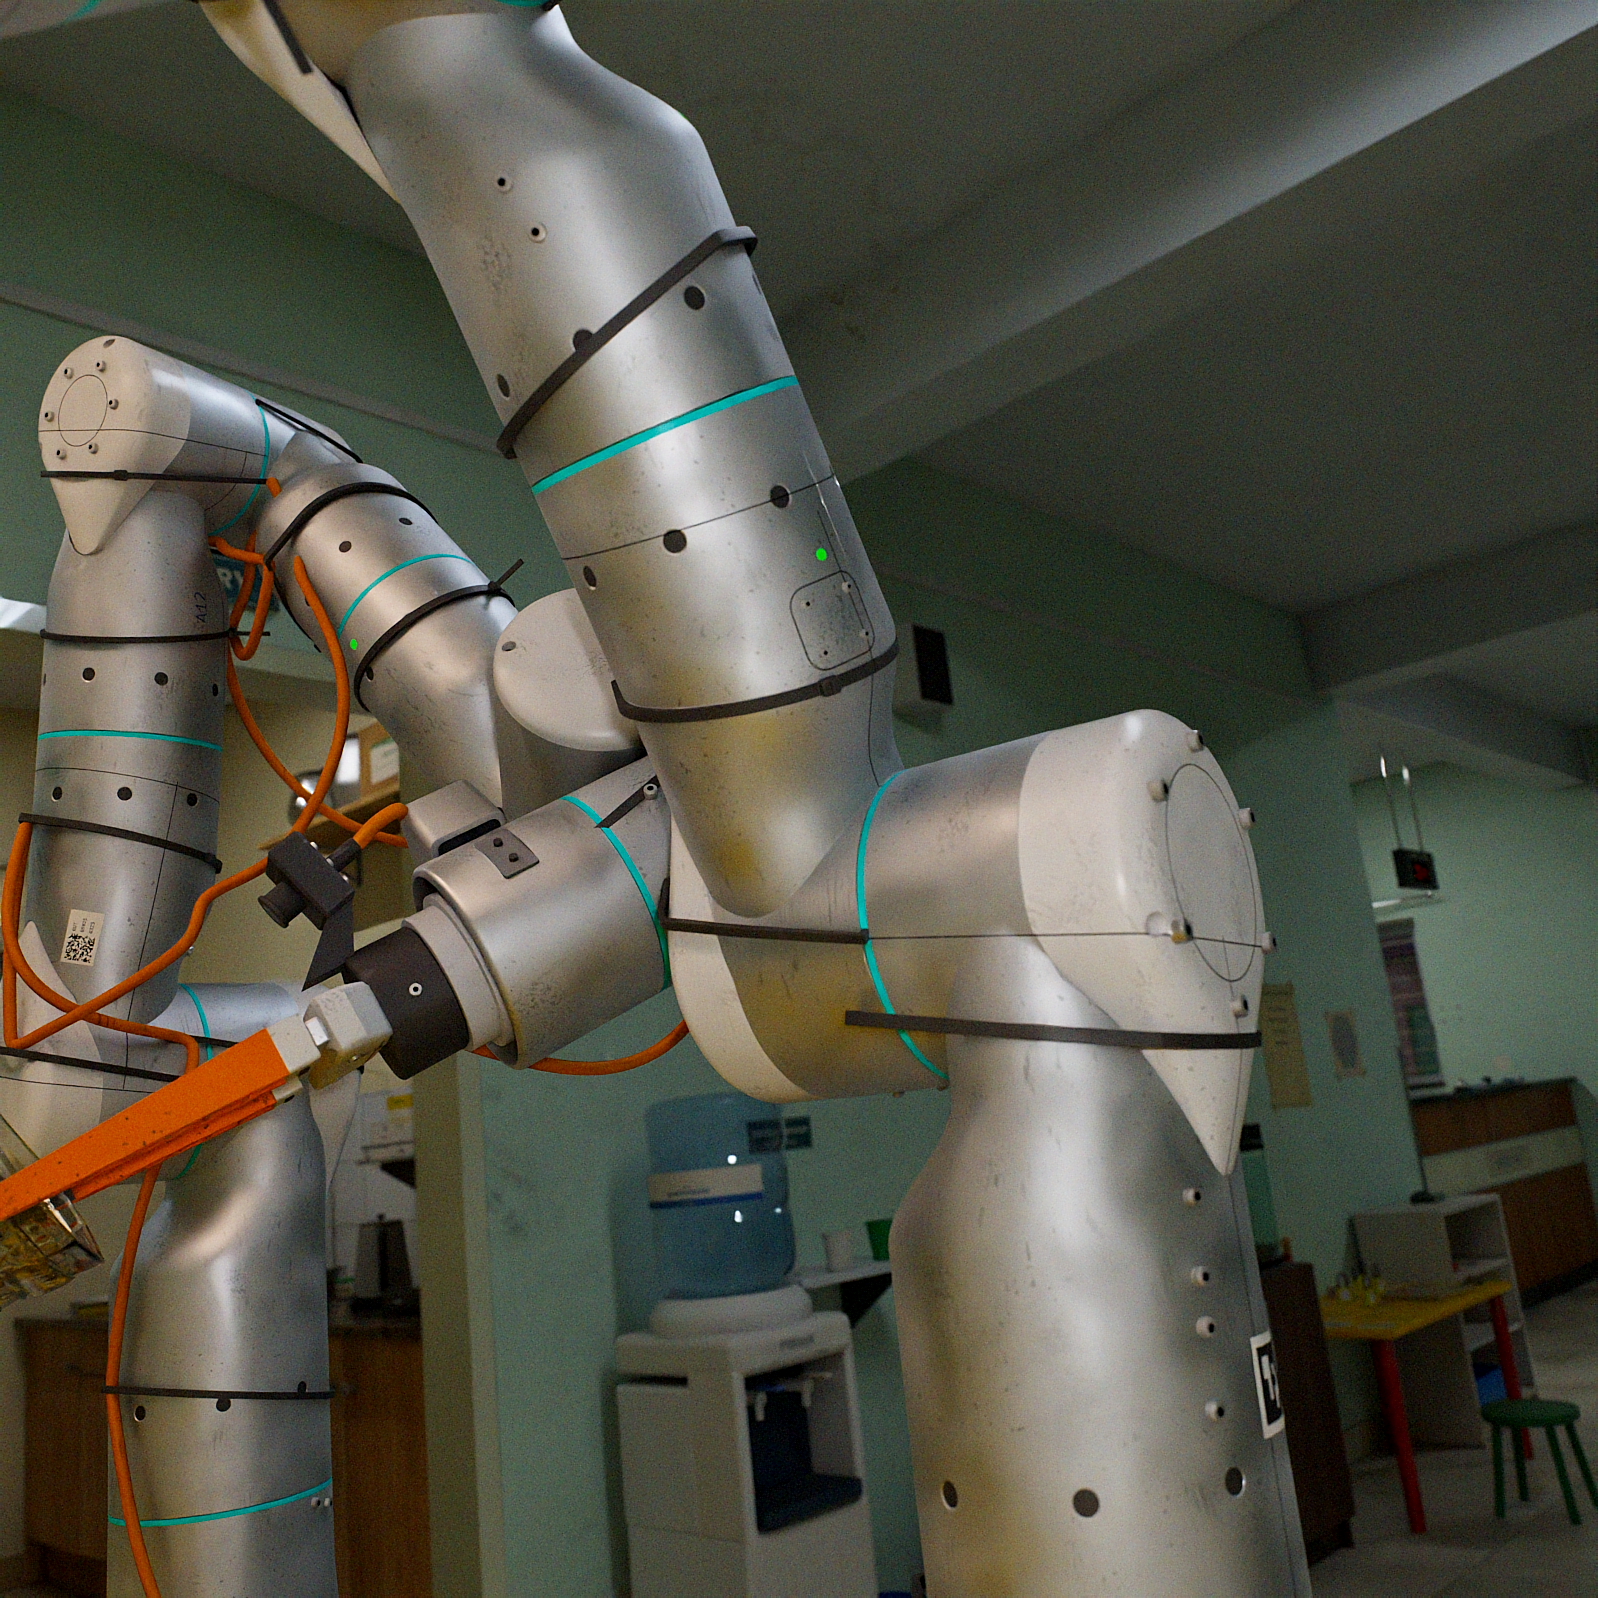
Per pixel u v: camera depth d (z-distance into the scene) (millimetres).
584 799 639
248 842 5503
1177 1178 461
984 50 2637
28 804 5480
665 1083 3025
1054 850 466
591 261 472
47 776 861
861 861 512
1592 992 8407
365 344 2906
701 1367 2543
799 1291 2694
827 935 508
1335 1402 3918
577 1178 2814
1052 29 2603
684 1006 555
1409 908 9169
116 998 801
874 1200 3394
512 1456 2581
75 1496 4652
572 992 604
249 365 2688
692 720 509
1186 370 3875
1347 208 2655
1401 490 4819
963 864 485
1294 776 5604
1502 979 8750
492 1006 605
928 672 3839
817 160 2888
